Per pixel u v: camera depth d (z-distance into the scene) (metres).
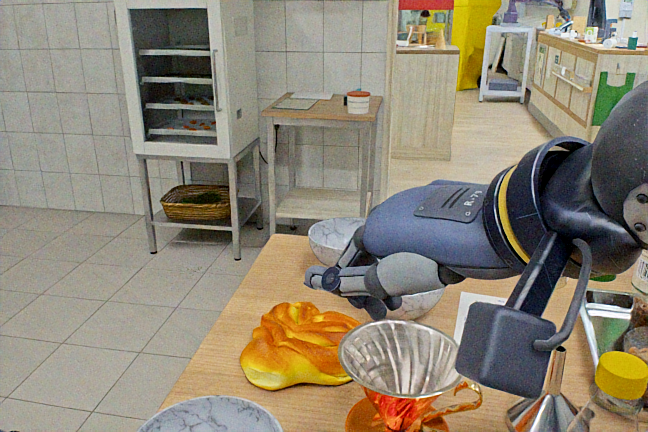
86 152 3.358
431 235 0.290
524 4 10.354
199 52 2.494
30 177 3.499
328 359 0.599
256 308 0.763
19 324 2.275
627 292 0.752
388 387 0.557
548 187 0.238
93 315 2.344
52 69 3.204
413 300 0.670
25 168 3.482
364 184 2.525
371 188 3.003
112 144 3.306
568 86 4.930
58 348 2.119
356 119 2.398
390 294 0.318
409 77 4.392
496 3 7.885
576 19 5.638
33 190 3.530
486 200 0.263
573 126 4.698
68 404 1.821
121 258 2.863
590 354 0.662
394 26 2.768
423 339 0.556
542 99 5.942
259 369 0.598
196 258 2.856
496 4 7.891
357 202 2.850
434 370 0.539
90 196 3.466
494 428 0.549
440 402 0.585
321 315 0.653
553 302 0.777
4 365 2.013
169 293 2.516
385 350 0.562
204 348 0.677
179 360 2.048
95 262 2.820
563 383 0.612
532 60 7.375
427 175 4.206
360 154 3.042
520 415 0.538
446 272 0.292
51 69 3.202
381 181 3.064
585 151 0.247
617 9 6.333
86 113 3.263
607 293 0.754
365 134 2.436
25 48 3.184
